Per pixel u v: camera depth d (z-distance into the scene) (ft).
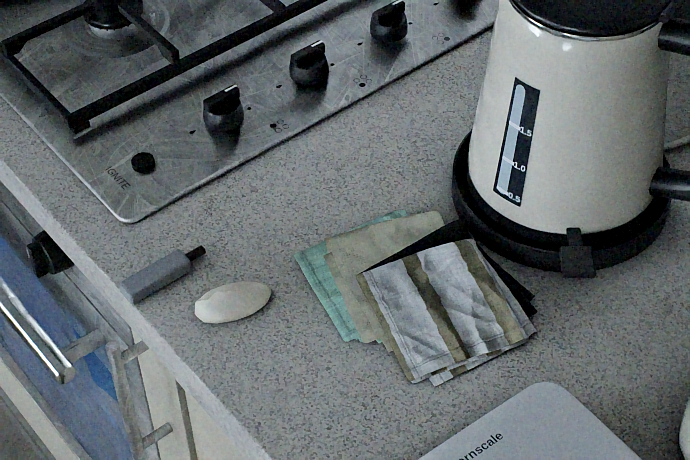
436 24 4.040
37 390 5.449
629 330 3.217
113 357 3.501
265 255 3.417
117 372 3.550
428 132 3.730
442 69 3.921
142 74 3.906
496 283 3.261
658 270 3.350
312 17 4.078
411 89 3.861
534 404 2.960
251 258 3.411
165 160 3.646
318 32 4.026
